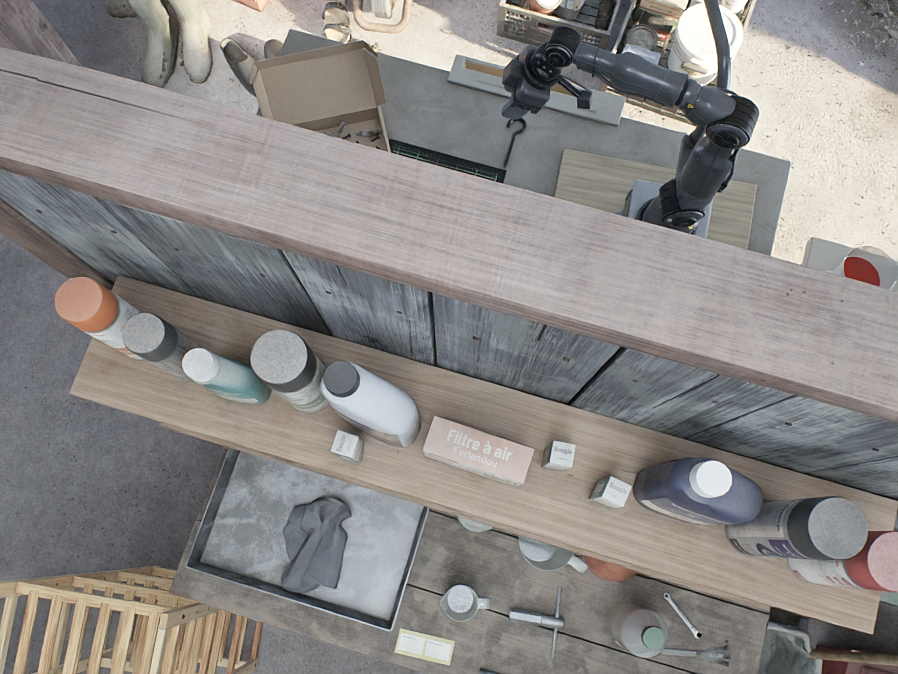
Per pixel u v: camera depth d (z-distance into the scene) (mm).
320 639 1743
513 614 1729
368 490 1813
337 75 1899
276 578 1770
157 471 2670
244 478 1820
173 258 901
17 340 2773
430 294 768
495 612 1757
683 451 1029
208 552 1783
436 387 1048
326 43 2066
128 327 896
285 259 775
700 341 667
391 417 859
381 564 1776
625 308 674
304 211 695
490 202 696
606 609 1756
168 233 801
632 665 1730
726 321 671
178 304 1075
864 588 846
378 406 849
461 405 1043
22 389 2734
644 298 676
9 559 2604
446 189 699
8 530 2625
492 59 3018
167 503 2646
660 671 1727
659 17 2876
